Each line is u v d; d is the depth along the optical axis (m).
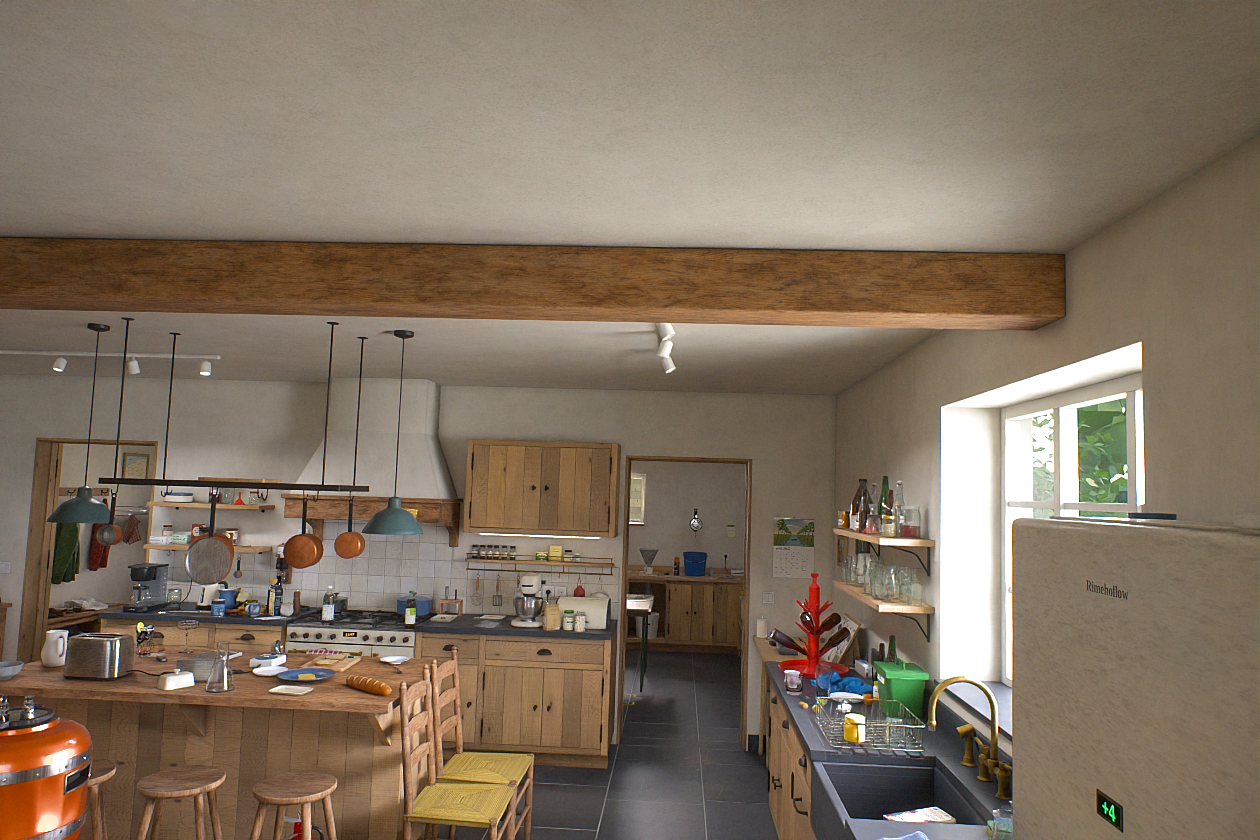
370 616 5.931
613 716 5.983
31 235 2.683
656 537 10.346
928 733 3.410
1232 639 0.772
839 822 2.597
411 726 3.731
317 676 3.996
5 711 1.780
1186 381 1.893
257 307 2.738
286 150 1.923
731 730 6.523
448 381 6.107
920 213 2.208
